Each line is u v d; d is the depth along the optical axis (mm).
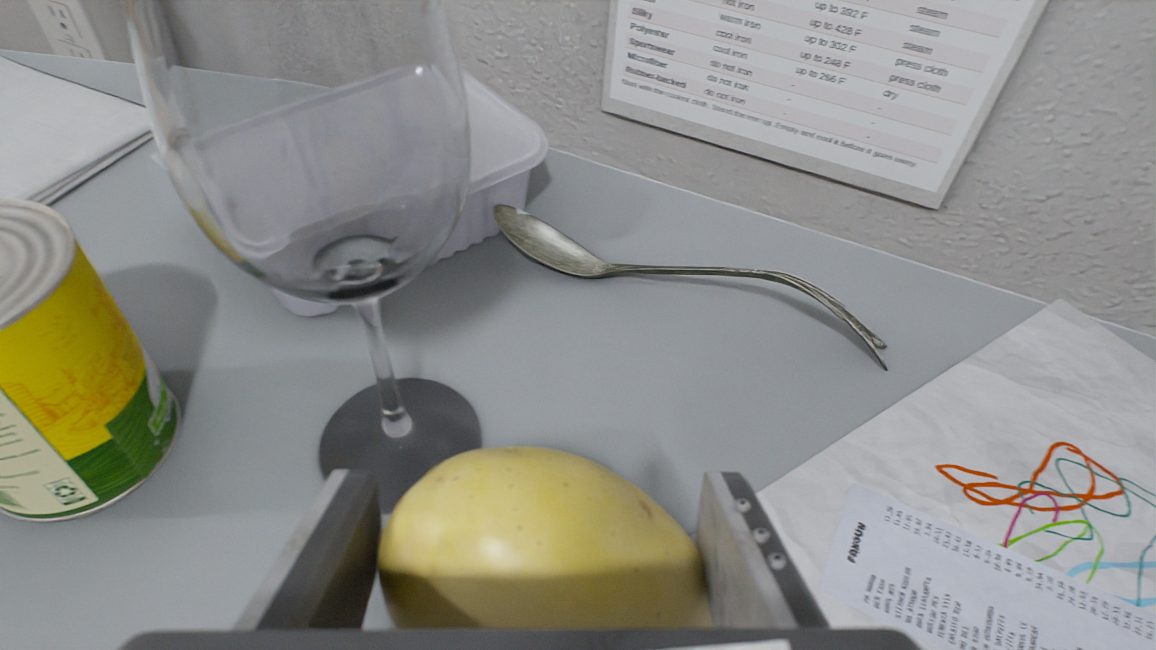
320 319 366
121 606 268
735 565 126
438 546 127
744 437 331
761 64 441
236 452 313
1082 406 351
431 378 345
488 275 393
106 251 391
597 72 499
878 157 449
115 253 390
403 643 83
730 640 85
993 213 447
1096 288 451
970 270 479
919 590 285
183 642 82
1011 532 304
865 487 316
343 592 122
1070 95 386
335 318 367
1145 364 372
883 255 420
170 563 279
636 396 343
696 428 333
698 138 495
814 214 501
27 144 442
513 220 397
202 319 362
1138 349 379
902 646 85
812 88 437
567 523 130
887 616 277
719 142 490
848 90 429
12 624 261
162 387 309
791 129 461
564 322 373
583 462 147
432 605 128
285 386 337
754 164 495
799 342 371
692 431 332
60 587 271
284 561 115
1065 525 307
